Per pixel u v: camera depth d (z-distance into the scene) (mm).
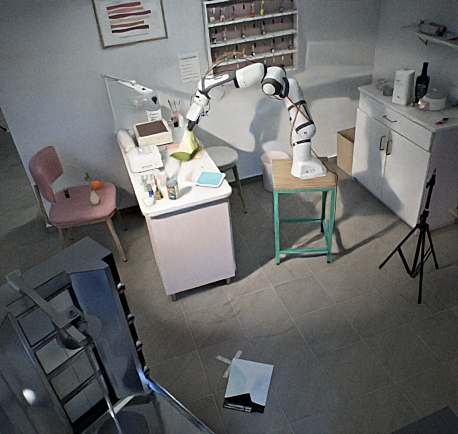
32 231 3705
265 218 3610
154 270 3201
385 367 2424
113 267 1802
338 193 3822
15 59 2920
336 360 2483
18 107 3080
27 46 2903
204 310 2856
